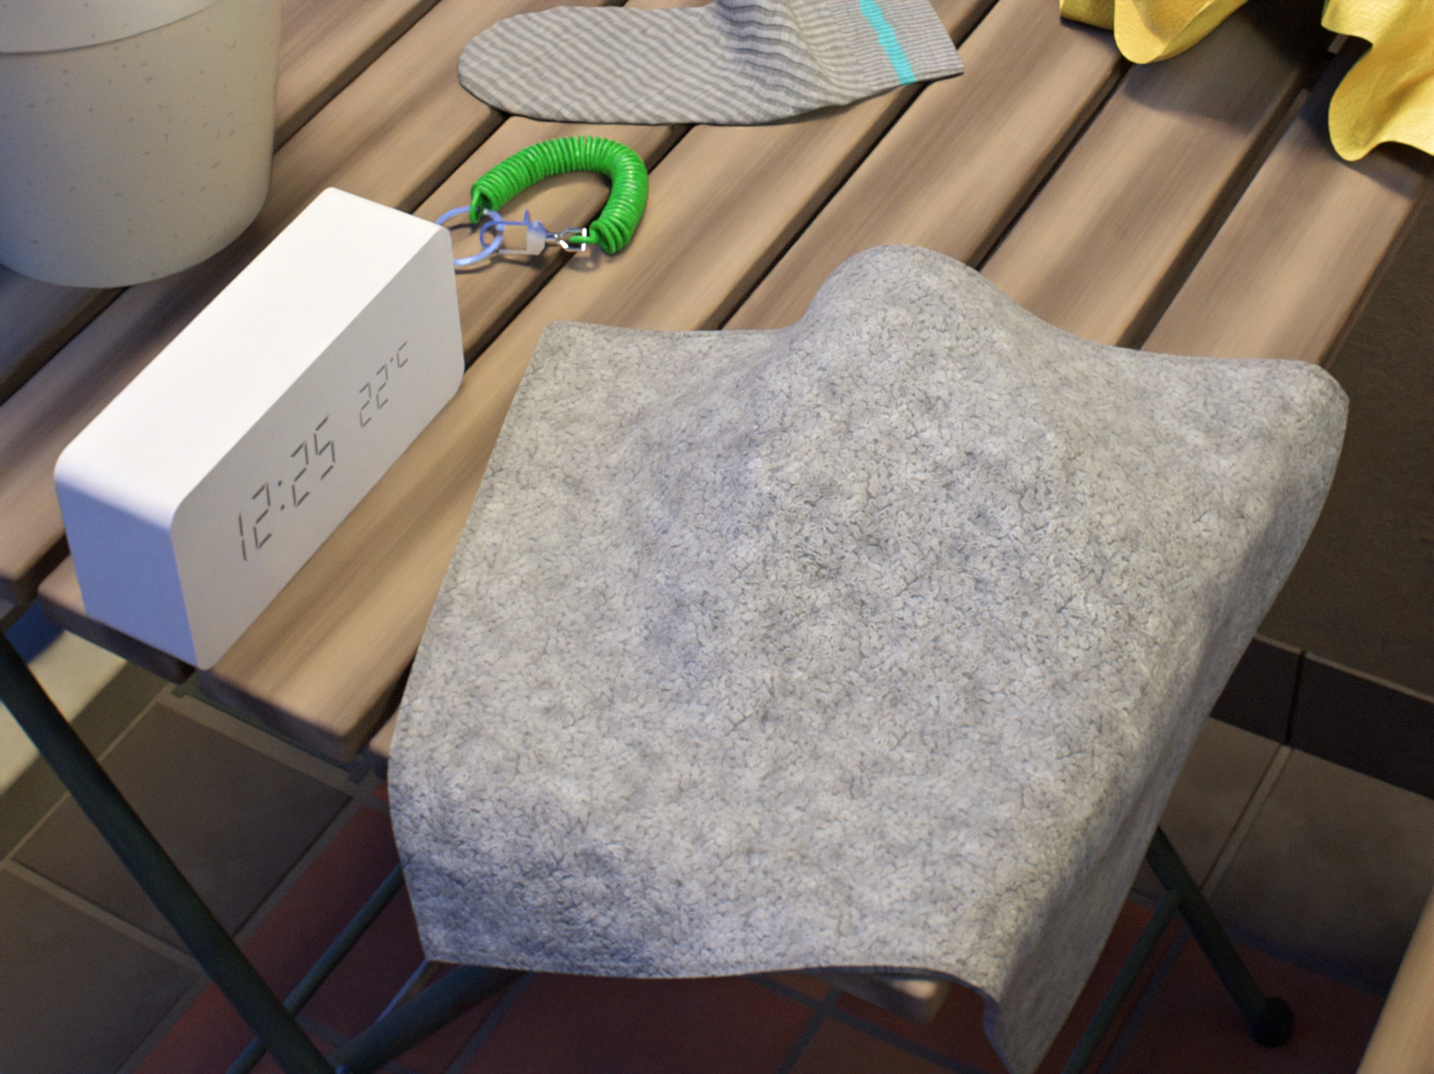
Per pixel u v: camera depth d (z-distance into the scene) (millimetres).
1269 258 1016
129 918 1637
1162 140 1070
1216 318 991
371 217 928
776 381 903
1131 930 1627
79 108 946
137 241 997
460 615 879
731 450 892
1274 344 980
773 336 961
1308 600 1666
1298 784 1710
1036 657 853
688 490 892
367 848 1682
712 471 890
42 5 904
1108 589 868
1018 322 938
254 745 1747
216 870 1667
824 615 859
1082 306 997
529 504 917
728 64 1103
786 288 1006
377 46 1130
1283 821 1688
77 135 954
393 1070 1556
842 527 869
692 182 1053
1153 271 1011
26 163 965
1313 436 955
